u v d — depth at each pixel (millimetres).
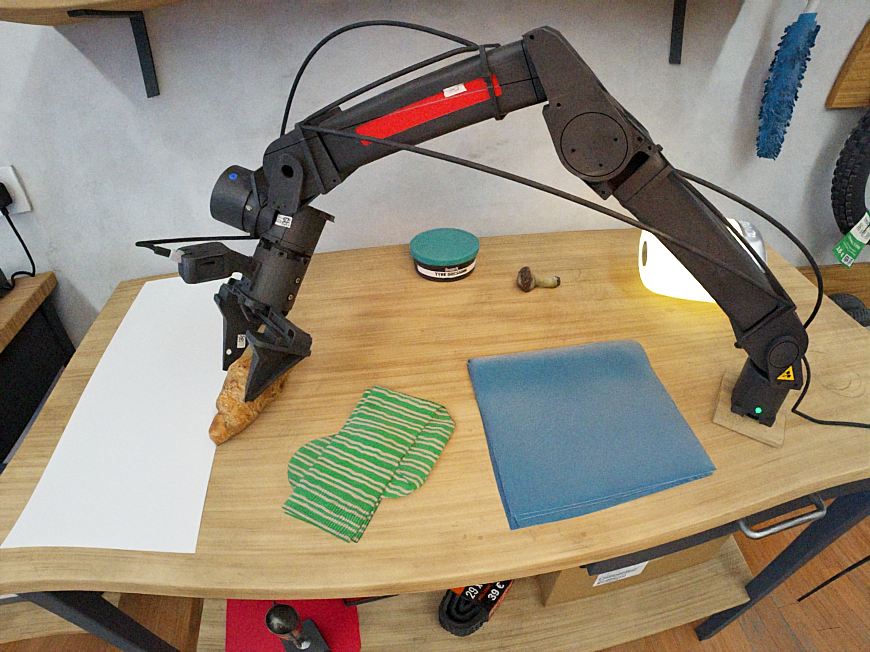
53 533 368
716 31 606
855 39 625
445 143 706
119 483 422
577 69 286
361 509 402
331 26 580
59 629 729
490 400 494
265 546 377
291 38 582
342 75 626
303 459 447
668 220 346
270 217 447
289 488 426
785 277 672
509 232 810
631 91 671
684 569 839
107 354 592
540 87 315
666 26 603
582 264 714
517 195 770
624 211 804
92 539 367
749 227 554
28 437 468
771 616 943
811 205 821
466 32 604
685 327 582
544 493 402
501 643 771
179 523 390
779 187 791
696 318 596
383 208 761
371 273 718
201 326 633
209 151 665
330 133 359
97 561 350
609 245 759
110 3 392
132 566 350
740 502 373
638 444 436
